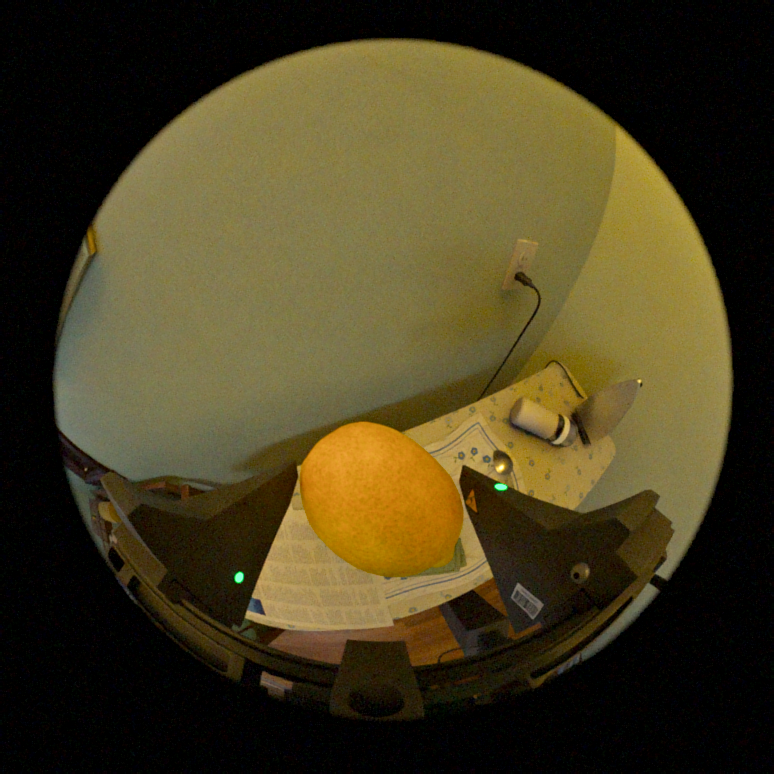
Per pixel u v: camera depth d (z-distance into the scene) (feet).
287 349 0.978
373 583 0.810
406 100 0.230
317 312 0.888
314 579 0.792
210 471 1.685
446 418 1.415
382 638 1.750
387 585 0.806
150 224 0.197
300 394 1.300
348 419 1.828
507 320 1.514
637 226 0.451
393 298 0.989
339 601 0.722
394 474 0.241
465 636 0.596
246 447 1.565
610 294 1.072
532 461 1.203
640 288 0.724
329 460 0.251
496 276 1.084
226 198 0.341
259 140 0.228
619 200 0.464
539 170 0.501
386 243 0.740
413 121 0.319
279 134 0.243
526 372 2.572
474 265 0.972
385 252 0.773
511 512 0.170
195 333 0.647
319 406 1.495
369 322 1.058
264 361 0.969
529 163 0.473
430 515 0.221
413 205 0.630
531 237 0.886
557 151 0.361
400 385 1.690
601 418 1.017
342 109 0.232
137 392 0.593
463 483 0.284
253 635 0.764
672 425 0.557
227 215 0.392
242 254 0.534
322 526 0.222
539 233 0.868
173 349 0.621
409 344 1.322
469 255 0.909
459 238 0.812
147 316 0.427
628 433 1.122
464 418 1.412
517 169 0.512
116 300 0.245
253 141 0.221
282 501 0.228
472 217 0.728
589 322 1.421
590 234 0.913
